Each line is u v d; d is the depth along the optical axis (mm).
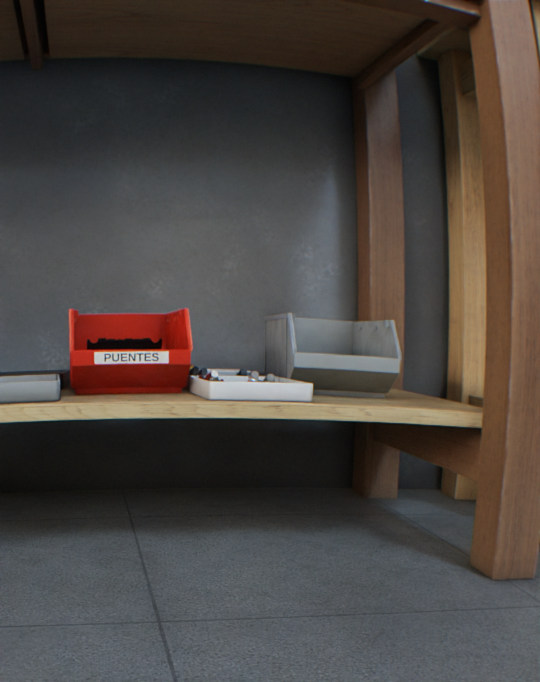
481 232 1036
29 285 1097
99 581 773
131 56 894
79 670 570
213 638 629
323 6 678
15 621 667
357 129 1004
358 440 1179
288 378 861
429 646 606
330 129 1039
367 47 795
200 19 751
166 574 794
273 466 1227
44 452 1188
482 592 738
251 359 1165
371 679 549
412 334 1168
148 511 1073
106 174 1045
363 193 1029
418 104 1025
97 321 962
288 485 1240
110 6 710
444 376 1196
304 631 642
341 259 1118
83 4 700
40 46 828
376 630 642
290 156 1053
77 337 967
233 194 1071
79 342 969
